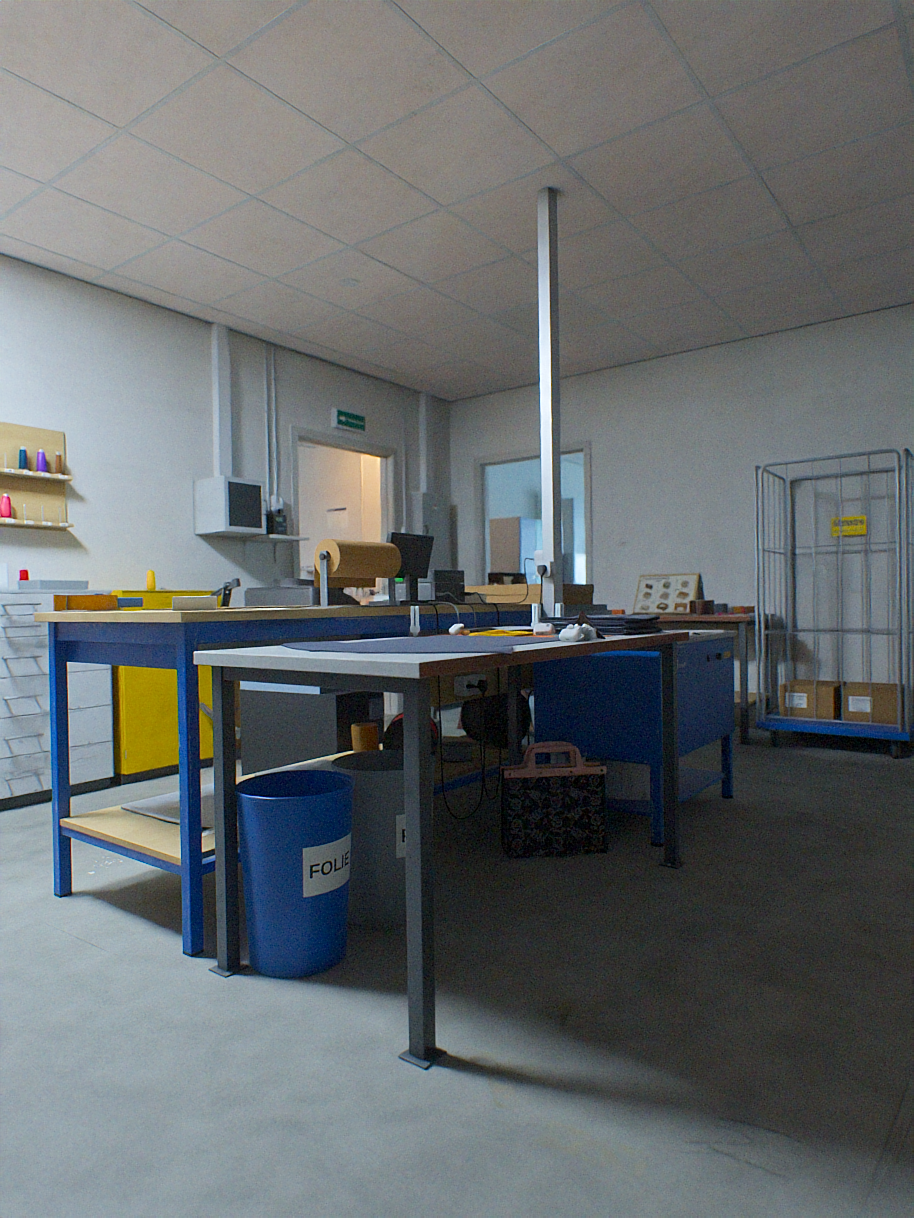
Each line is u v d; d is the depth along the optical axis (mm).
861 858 2641
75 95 2655
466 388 6383
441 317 4780
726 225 3656
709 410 5439
